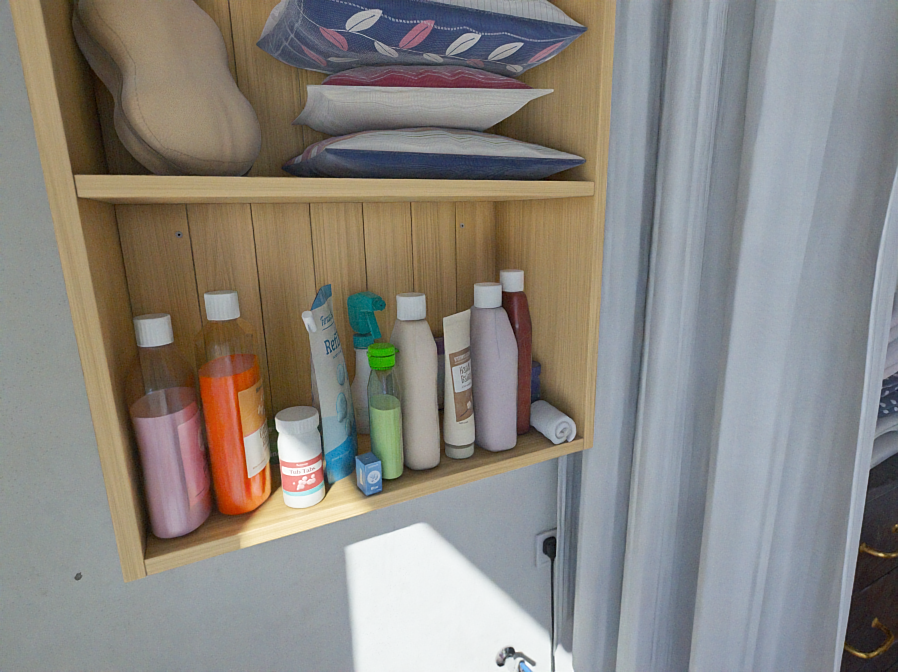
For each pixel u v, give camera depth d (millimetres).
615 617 997
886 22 544
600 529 937
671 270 722
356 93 558
